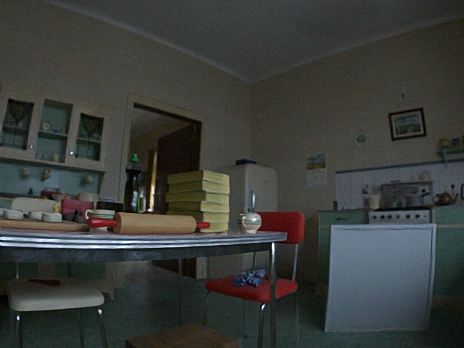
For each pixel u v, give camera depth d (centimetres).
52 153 227.4
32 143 208.0
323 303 242.4
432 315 174.7
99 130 254.0
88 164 244.4
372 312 166.9
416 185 251.5
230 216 340.0
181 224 82.3
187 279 345.3
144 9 275.1
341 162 328.1
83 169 248.5
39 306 83.0
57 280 102.9
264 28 312.2
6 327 131.9
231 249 94.4
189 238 78.7
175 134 415.8
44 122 221.1
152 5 269.3
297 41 334.2
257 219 108.6
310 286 313.1
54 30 240.7
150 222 74.1
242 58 386.3
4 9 199.8
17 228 54.8
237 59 389.6
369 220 247.9
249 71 424.4
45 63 236.2
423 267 159.3
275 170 402.0
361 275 173.6
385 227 170.9
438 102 243.3
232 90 423.2
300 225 155.5
